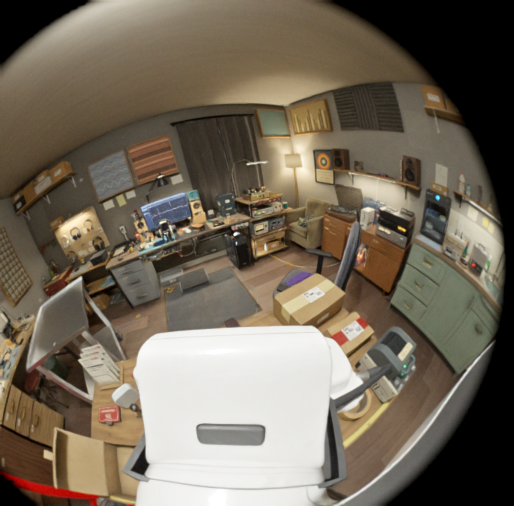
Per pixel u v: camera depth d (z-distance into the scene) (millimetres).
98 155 1638
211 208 2432
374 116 698
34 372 851
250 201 2051
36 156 918
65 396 1081
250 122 1913
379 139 845
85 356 466
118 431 330
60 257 2090
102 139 1540
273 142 2180
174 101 1334
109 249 2333
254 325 627
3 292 976
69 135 1028
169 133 1792
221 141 2074
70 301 1062
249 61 658
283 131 2049
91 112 865
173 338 53
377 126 749
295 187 2681
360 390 63
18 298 1207
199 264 2856
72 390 736
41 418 540
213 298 2083
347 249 681
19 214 1412
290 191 2697
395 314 1049
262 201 2070
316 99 1247
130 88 779
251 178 2379
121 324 2014
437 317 481
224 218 2244
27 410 453
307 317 473
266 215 2187
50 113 496
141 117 1505
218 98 1477
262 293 1950
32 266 1665
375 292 1387
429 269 584
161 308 2134
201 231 1995
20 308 1234
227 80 1014
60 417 761
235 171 2287
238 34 311
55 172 1355
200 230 2005
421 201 687
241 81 1047
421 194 655
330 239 1935
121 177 1860
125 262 1862
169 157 1924
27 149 674
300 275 1342
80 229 2008
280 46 387
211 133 1903
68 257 2072
